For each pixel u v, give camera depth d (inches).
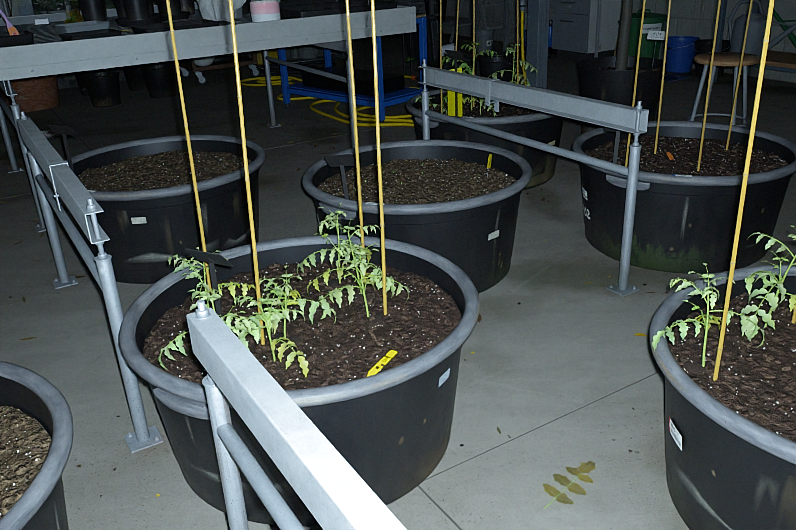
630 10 160.64
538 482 65.77
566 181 143.42
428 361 57.42
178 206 102.70
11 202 145.59
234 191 108.12
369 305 71.93
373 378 55.05
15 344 92.83
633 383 79.57
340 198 93.27
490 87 114.23
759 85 47.25
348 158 94.48
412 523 61.82
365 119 196.87
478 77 115.00
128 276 107.32
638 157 91.81
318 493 31.11
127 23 154.70
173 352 64.94
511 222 100.20
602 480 65.67
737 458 51.07
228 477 48.96
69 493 66.98
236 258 79.32
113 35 126.56
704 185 95.45
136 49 125.46
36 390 56.11
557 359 84.39
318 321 68.94
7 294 106.50
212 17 150.92
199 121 205.13
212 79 267.55
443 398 64.12
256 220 116.96
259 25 135.28
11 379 58.36
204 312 44.25
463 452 69.99
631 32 246.66
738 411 53.45
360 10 147.47
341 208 93.84
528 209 129.96
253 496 60.50
